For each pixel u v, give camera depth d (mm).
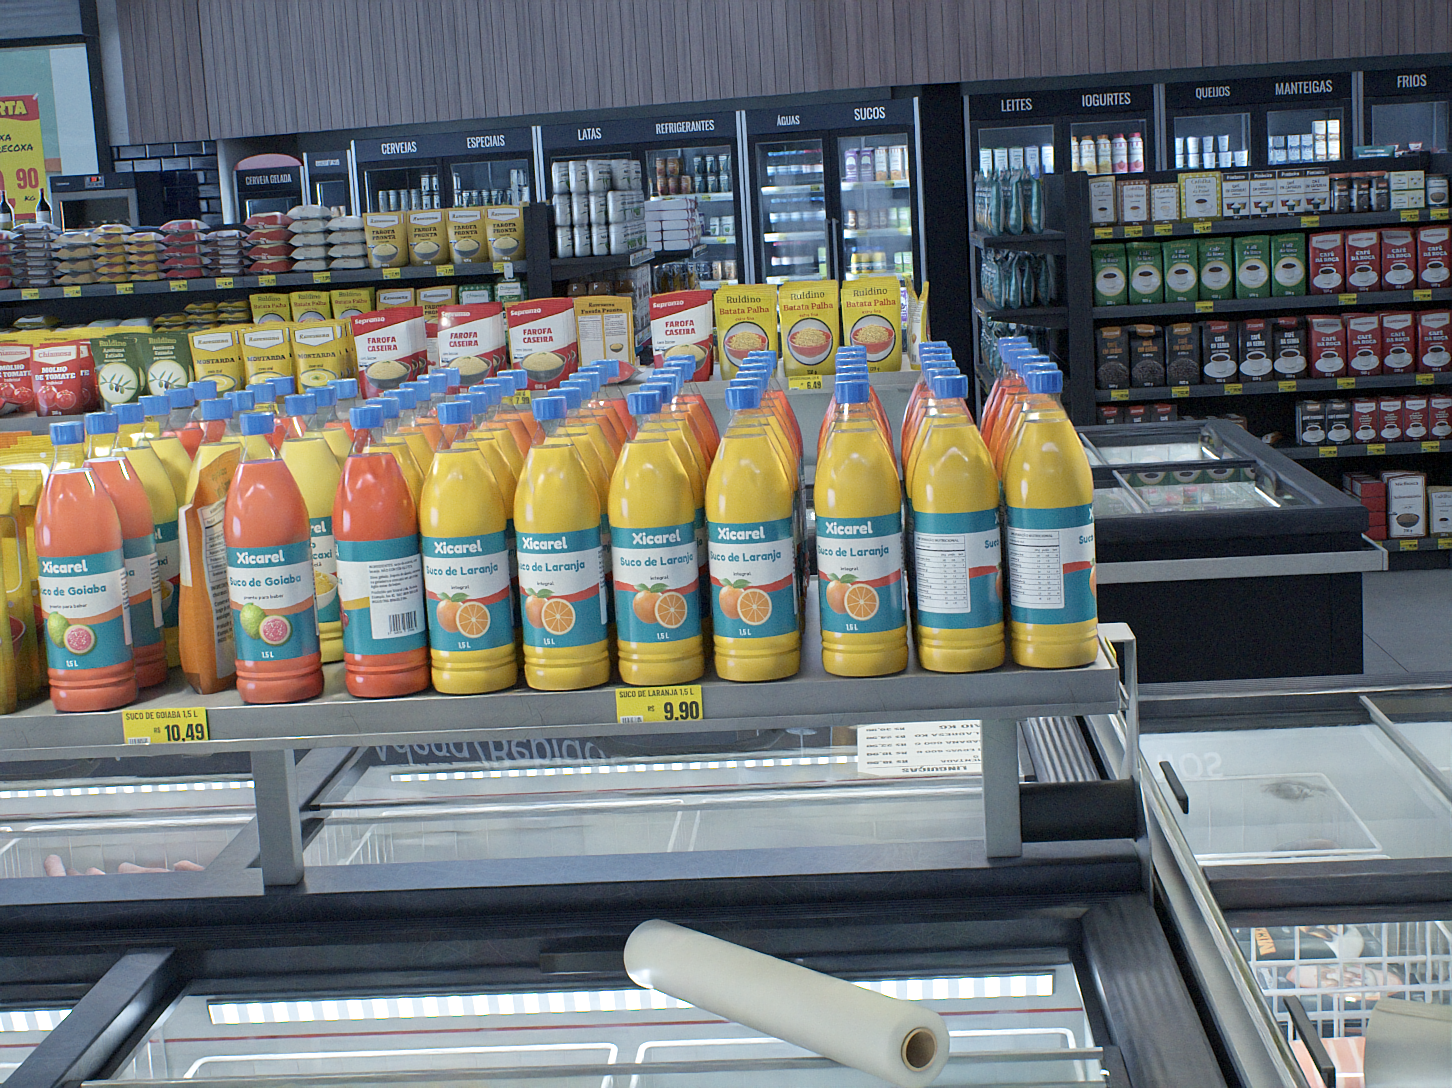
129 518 2359
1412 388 8958
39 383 5893
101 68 15592
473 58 14511
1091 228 8529
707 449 2532
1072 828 2504
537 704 2235
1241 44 13127
